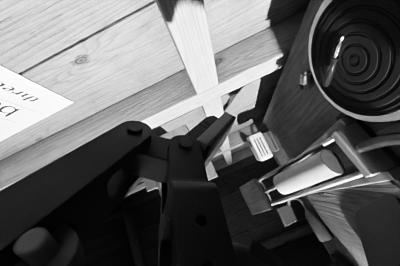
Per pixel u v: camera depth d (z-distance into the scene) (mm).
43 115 310
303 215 578
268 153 572
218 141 80
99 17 211
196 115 544
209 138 71
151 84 346
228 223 1343
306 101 317
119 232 1394
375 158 200
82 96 308
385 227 73
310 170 253
